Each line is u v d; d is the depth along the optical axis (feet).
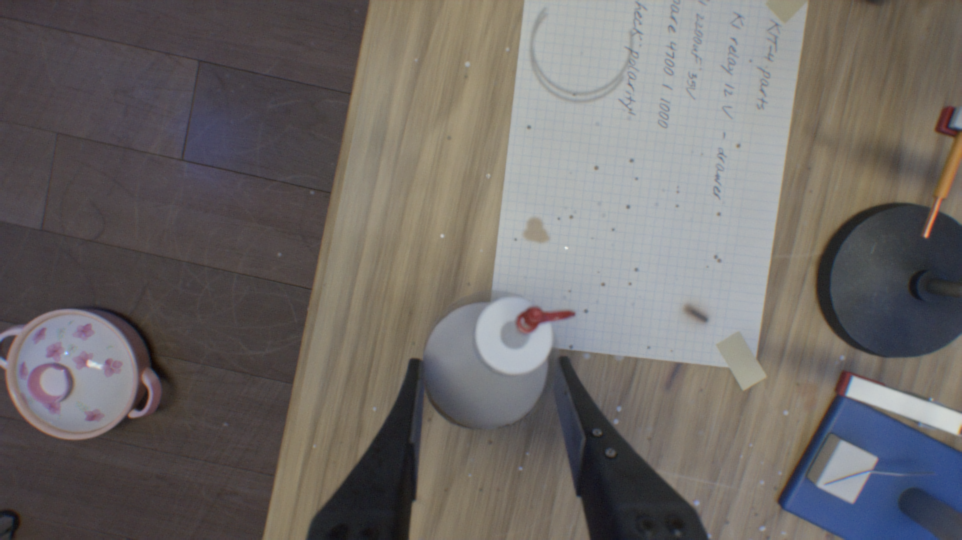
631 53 1.009
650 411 1.056
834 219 1.028
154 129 3.636
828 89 1.013
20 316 3.728
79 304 3.719
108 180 3.663
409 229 1.038
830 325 1.042
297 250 3.681
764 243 1.030
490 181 1.030
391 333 1.051
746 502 1.066
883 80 1.011
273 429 3.762
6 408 3.771
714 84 1.011
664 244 1.032
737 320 1.040
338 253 1.042
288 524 1.078
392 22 1.013
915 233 0.974
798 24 1.003
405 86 1.020
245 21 3.584
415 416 0.552
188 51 3.601
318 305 1.049
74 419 3.391
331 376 1.058
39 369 3.262
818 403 1.052
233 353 3.730
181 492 3.799
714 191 1.024
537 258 1.036
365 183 1.033
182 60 3.604
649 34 1.007
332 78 3.603
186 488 3.797
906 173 1.022
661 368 1.050
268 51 3.596
